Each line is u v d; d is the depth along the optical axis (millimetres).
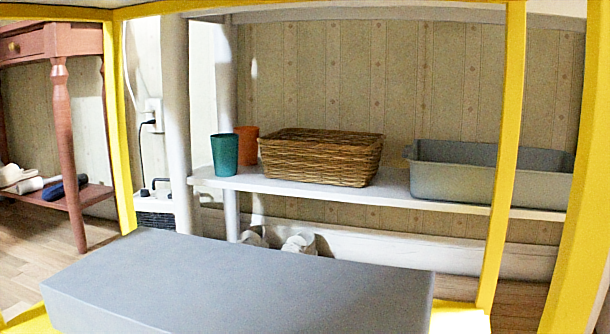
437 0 661
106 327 571
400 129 1132
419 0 732
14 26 1067
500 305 999
